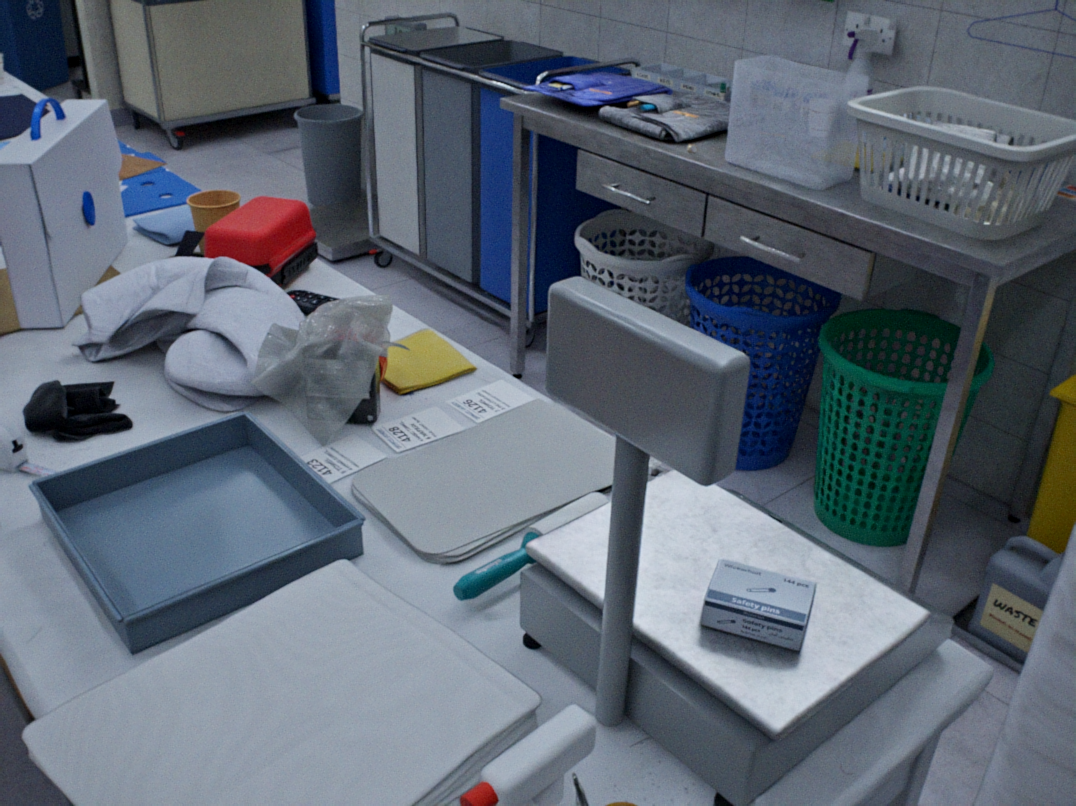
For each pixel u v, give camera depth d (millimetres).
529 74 3369
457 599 1116
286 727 903
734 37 2992
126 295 1517
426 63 3392
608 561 863
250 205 1810
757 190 2299
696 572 999
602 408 798
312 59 5813
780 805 893
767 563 1013
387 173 3827
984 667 1043
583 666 991
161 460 1288
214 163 5180
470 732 904
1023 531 2671
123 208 2121
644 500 830
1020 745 184
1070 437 2166
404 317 1719
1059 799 181
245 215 1766
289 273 1791
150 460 1278
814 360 2757
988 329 2664
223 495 1262
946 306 2738
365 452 1359
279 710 920
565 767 643
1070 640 169
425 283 3945
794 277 2902
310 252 1851
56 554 1162
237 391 1415
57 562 1149
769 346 3017
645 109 2637
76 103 1809
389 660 978
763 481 2844
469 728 908
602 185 2659
